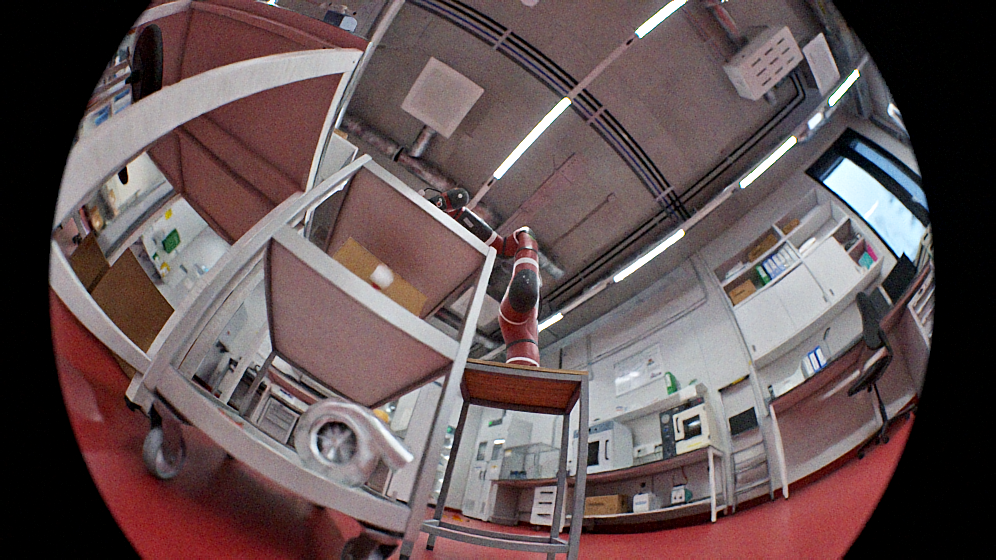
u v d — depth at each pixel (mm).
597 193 3453
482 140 3252
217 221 964
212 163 663
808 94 1180
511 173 3512
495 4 1954
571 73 2442
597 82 2444
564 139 3048
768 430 1469
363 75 2708
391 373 680
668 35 1735
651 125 2621
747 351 2157
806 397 1181
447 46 2405
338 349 661
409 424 2570
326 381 912
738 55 1283
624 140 2457
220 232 982
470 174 3621
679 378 2887
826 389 1026
